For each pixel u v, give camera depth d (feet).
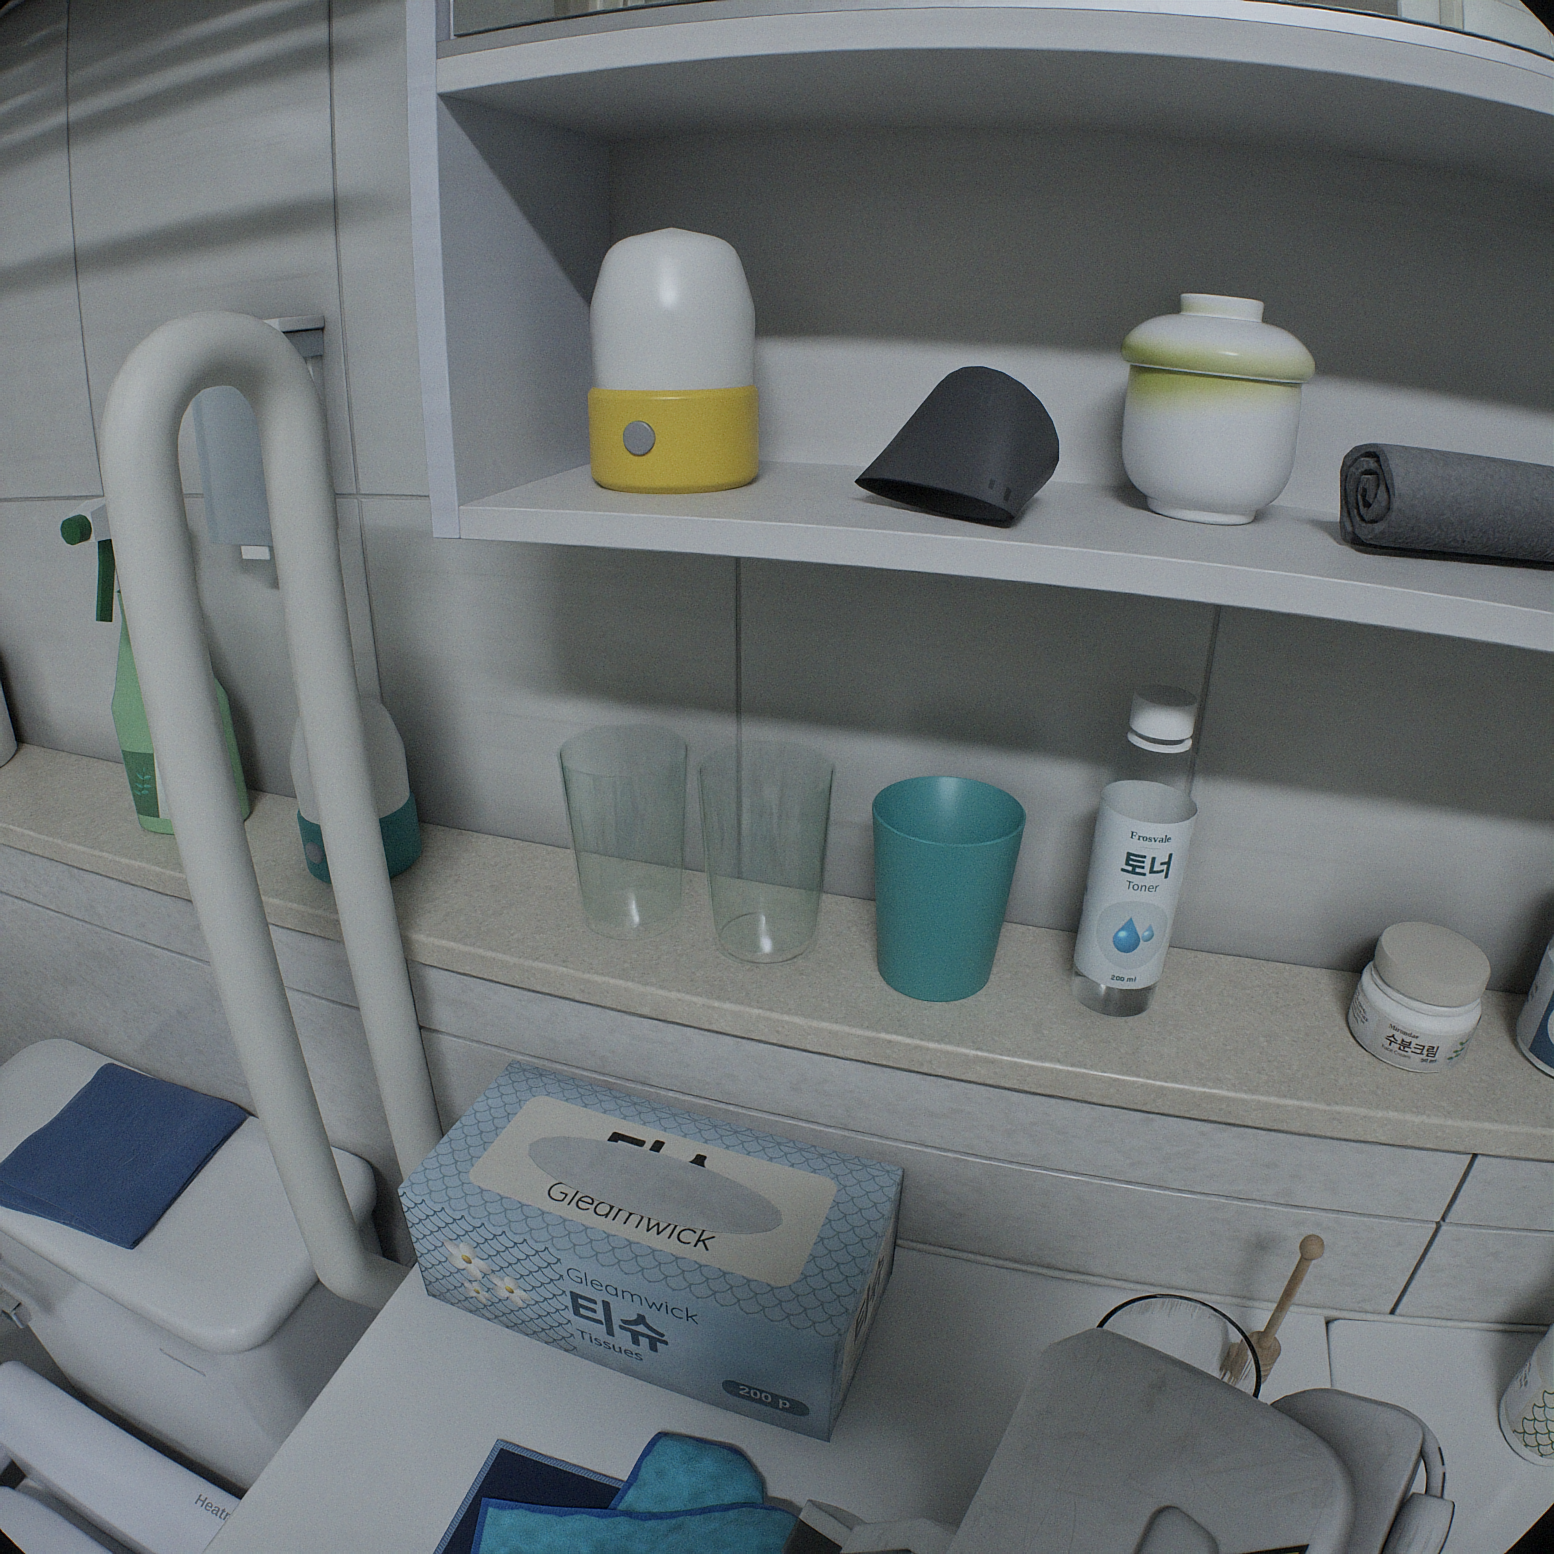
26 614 2.480
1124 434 1.323
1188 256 1.377
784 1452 1.470
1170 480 1.262
